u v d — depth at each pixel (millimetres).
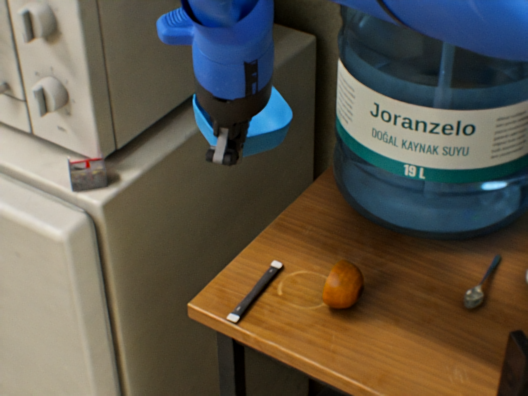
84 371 1221
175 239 1288
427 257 1190
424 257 1190
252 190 1428
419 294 1138
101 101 1124
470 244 1208
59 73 1114
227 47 827
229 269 1177
